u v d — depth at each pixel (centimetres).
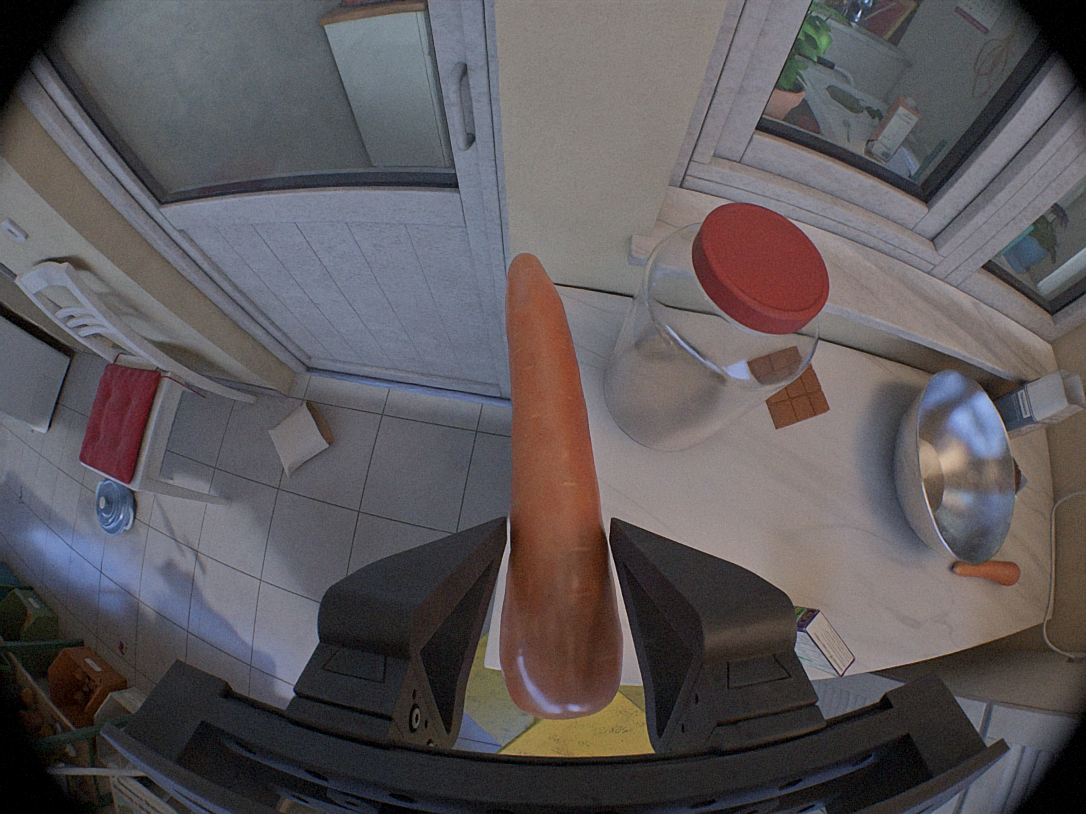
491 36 28.5
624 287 49.4
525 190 36.8
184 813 64.1
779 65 27.2
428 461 128.9
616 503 42.2
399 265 74.4
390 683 5.7
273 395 133.8
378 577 7.7
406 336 104.8
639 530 11.9
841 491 42.8
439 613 7.7
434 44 31.3
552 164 33.2
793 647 6.0
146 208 54.0
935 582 38.5
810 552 40.5
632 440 44.4
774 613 6.2
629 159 31.3
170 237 64.2
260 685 100.4
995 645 46.5
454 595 8.6
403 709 5.6
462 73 33.4
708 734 5.2
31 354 104.3
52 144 28.1
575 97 26.2
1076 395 29.4
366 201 55.9
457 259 70.8
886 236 39.8
